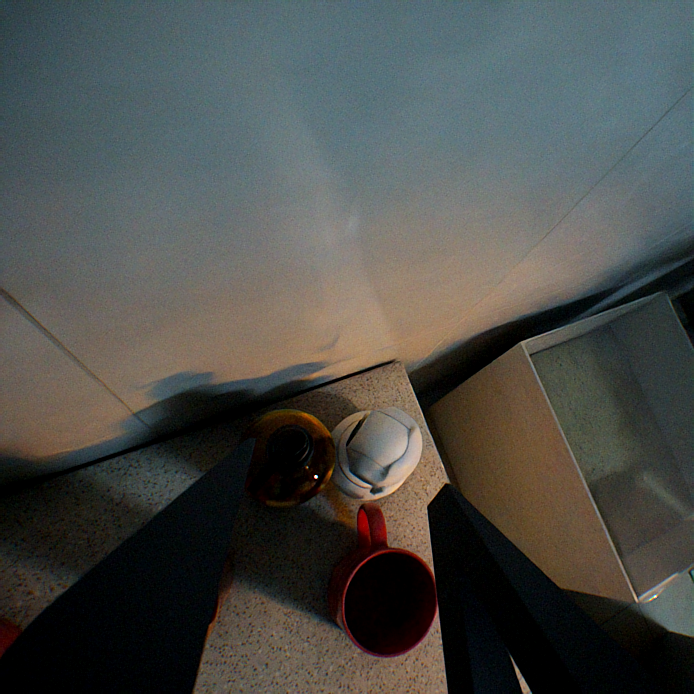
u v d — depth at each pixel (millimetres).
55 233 179
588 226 427
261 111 164
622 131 284
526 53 190
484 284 466
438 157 233
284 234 242
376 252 304
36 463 429
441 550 130
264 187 202
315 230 250
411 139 211
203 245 223
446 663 118
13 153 142
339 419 573
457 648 116
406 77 176
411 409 602
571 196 346
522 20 173
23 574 449
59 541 463
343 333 433
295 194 215
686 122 307
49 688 54
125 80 135
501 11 165
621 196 388
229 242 229
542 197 327
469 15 161
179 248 218
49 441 389
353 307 380
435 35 164
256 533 515
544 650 96
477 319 598
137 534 78
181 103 149
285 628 499
